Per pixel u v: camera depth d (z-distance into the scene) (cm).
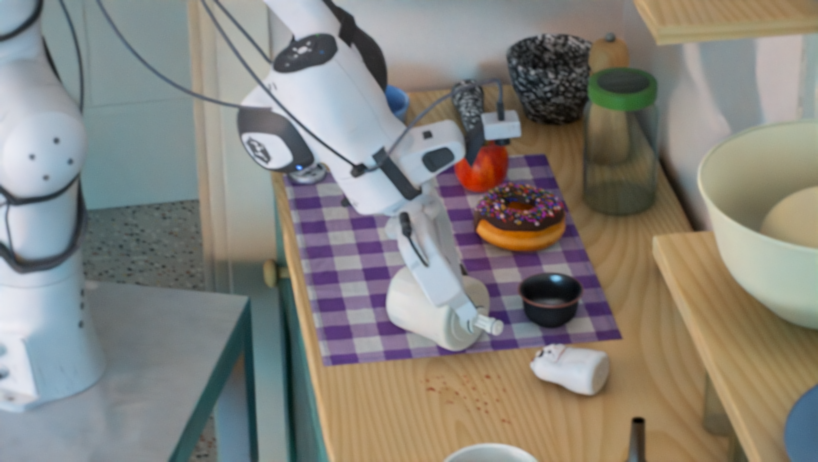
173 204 449.0
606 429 230.5
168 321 274.8
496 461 223.3
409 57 296.4
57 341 258.6
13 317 256.8
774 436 165.5
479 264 257.9
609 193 271.7
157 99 437.7
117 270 428.0
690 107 267.5
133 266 429.1
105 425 256.4
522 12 295.6
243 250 305.6
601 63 271.5
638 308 249.9
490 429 230.8
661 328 246.4
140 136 441.0
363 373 239.6
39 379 258.8
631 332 245.8
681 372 239.1
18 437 254.5
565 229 264.4
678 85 272.3
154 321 274.8
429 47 296.1
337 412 233.6
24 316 256.5
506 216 257.5
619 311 249.4
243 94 294.1
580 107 285.9
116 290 280.9
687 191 272.4
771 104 234.3
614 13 297.6
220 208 303.3
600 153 277.1
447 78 298.7
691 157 269.1
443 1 293.1
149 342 270.9
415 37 295.1
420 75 297.9
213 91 294.6
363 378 238.8
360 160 230.8
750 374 172.4
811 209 176.3
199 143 303.0
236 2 287.6
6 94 241.8
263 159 237.7
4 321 257.3
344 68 228.1
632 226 265.0
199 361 267.3
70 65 430.9
